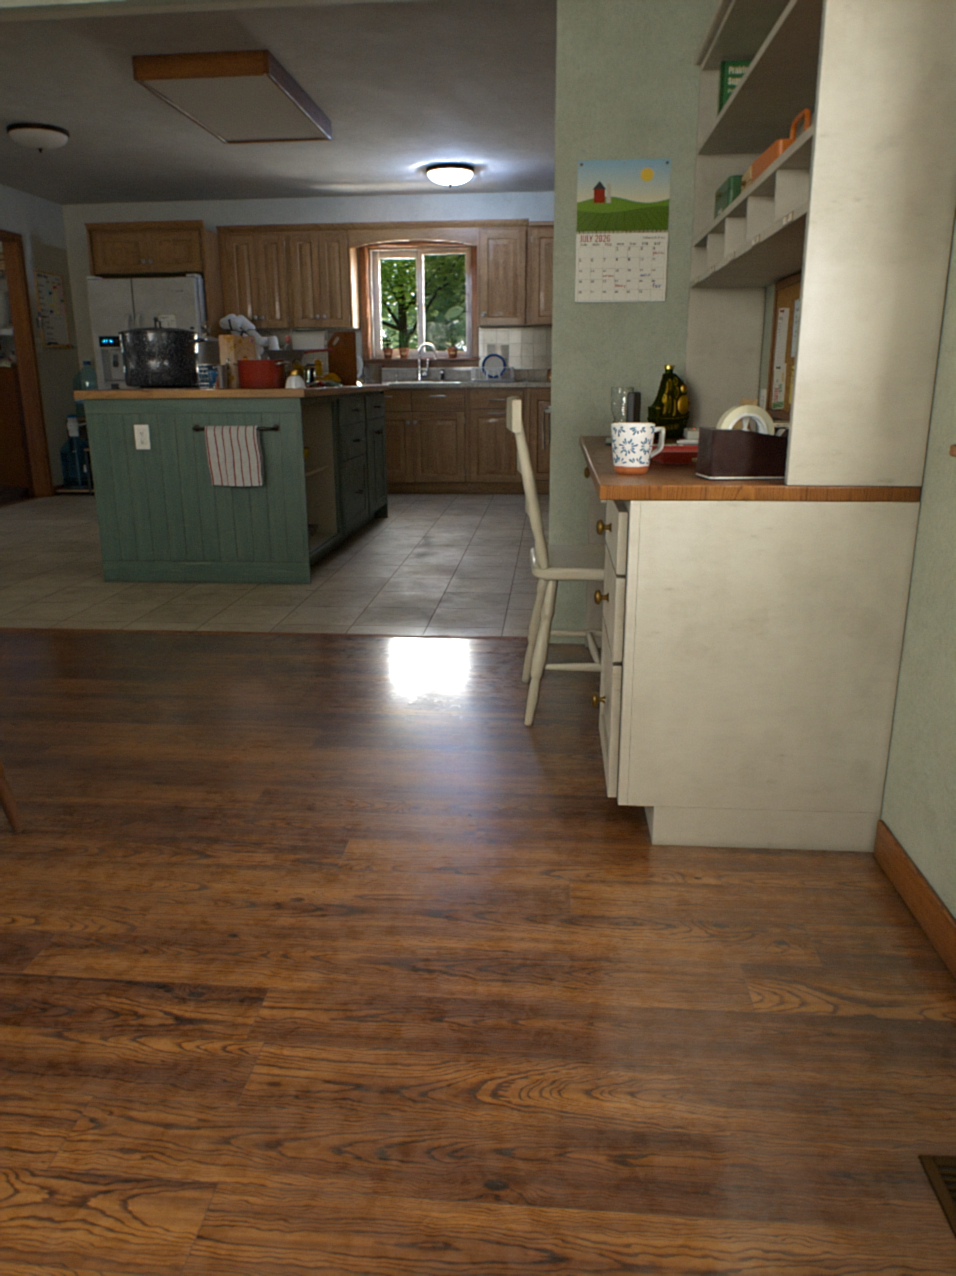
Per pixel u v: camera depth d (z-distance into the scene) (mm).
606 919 1686
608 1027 1405
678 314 3082
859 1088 1278
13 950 1602
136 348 4252
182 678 3059
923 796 1680
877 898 1744
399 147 6085
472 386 7449
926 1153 1168
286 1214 1091
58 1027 1410
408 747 2477
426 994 1484
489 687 2951
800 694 1835
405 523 6265
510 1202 1105
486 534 5806
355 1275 1015
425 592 4256
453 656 3280
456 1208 1098
